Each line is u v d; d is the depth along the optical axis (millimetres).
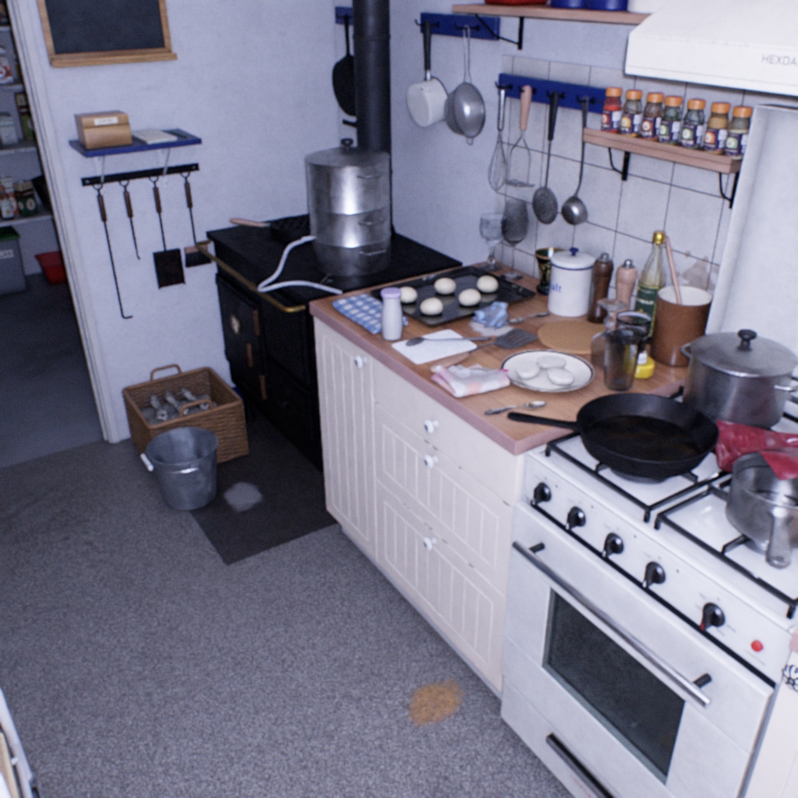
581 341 1959
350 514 2427
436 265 2597
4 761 1597
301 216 2972
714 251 1828
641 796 1534
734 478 1293
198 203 2969
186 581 2456
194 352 3210
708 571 1273
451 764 1886
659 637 1366
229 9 2750
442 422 1812
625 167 1975
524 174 2301
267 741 1947
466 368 1832
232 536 2644
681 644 1324
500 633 1849
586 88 1994
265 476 2952
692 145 1728
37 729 1984
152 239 2931
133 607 2358
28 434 3237
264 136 3002
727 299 1751
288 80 2964
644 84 1867
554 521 1594
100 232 2820
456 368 1828
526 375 1779
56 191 2687
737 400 1536
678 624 1328
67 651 2209
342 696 2065
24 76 2527
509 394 1743
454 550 1931
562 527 1577
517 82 2196
